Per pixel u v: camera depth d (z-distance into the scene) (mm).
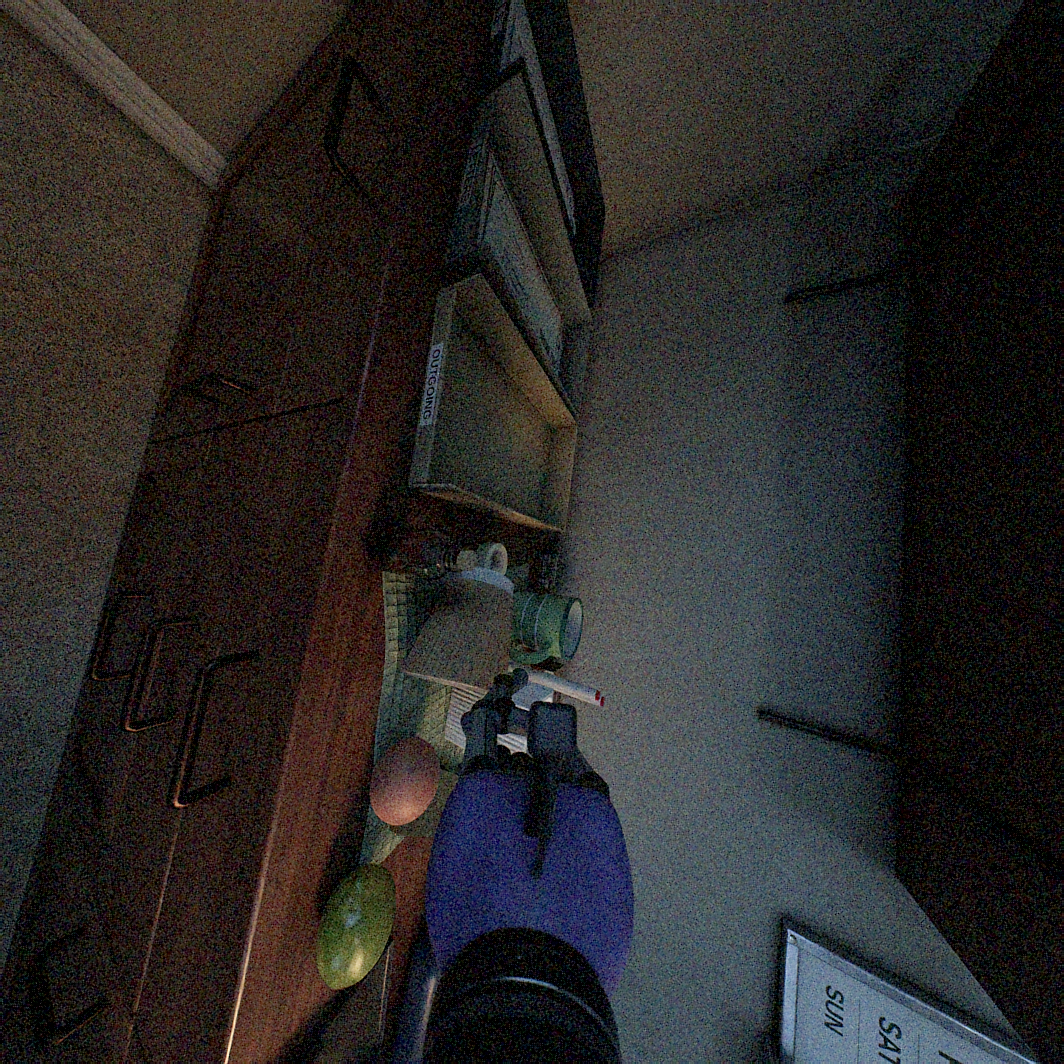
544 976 85
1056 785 230
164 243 613
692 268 600
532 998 81
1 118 463
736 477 512
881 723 395
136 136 572
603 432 634
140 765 351
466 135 307
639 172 547
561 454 535
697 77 437
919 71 407
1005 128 307
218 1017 197
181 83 519
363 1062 286
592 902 108
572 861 114
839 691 418
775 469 489
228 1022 192
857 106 442
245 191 536
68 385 531
